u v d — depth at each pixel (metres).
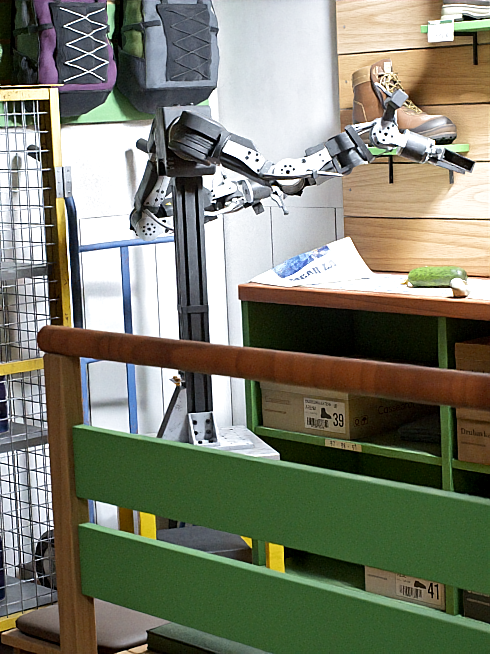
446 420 3.667
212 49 4.430
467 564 1.798
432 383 1.788
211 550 3.751
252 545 4.210
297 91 4.451
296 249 4.527
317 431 4.003
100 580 2.313
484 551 1.778
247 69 4.587
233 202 3.954
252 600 2.074
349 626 1.948
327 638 1.979
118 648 2.574
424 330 4.182
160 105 4.405
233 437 3.836
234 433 3.883
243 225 4.677
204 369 2.074
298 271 4.145
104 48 4.182
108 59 4.197
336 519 1.943
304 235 4.497
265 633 2.063
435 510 1.824
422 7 4.060
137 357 2.169
